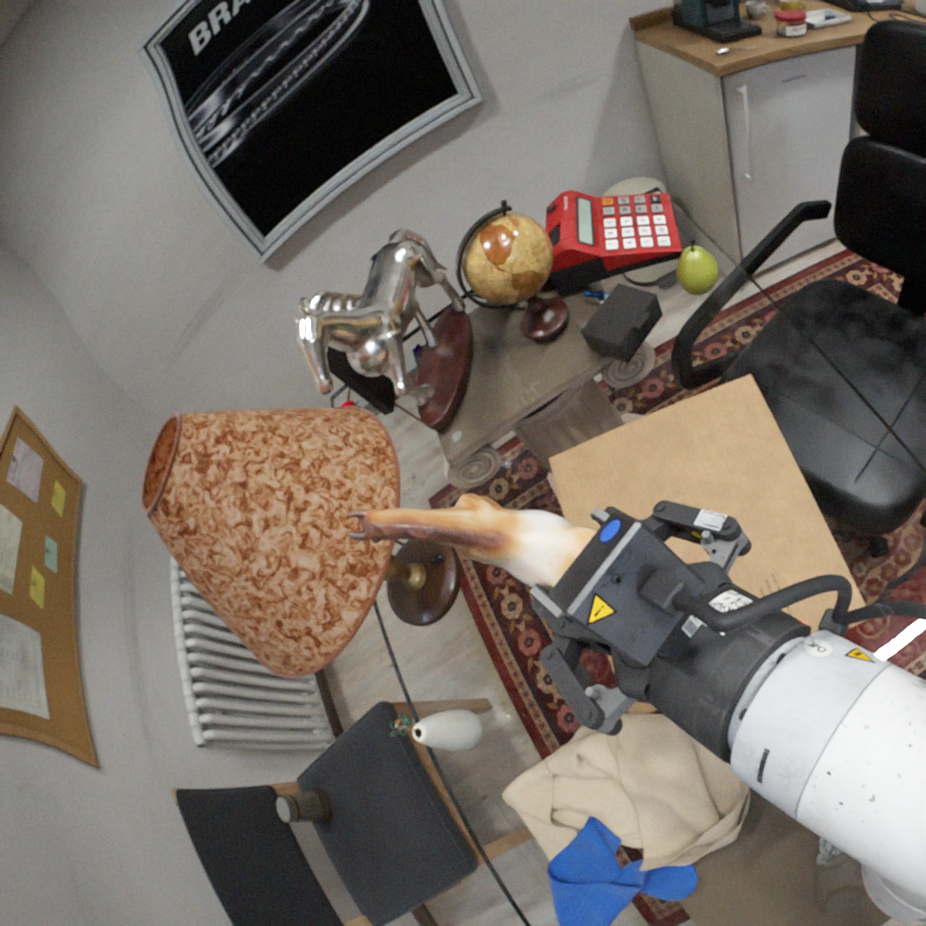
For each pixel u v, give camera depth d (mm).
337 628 396
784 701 181
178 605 741
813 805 166
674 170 1580
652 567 177
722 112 1098
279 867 588
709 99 1078
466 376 816
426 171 1119
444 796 903
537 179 1403
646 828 577
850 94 1240
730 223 1492
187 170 386
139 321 552
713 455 745
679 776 590
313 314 462
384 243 1213
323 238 1032
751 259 943
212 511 272
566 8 915
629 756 583
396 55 721
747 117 1118
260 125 546
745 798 589
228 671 922
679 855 539
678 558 184
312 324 456
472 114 1060
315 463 377
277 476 335
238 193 657
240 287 896
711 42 1009
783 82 1102
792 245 1747
